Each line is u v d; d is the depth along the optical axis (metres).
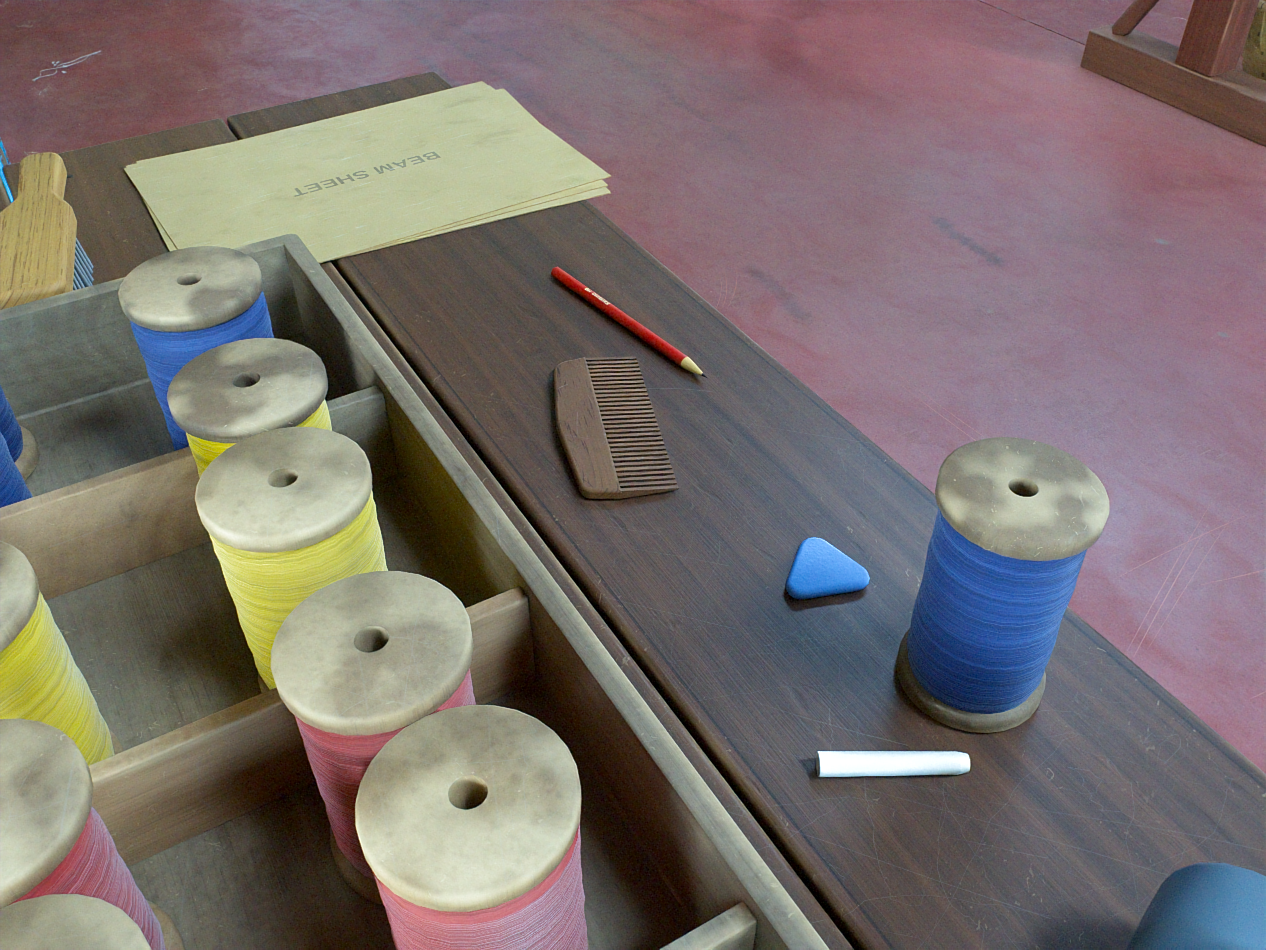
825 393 1.839
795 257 2.159
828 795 0.452
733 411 0.638
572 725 0.457
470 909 0.296
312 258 0.627
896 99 2.702
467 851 0.301
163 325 0.497
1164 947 0.362
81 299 0.599
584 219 0.803
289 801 0.439
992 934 0.409
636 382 0.651
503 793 0.314
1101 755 0.466
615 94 2.730
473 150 0.879
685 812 0.373
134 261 0.762
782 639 0.513
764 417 0.633
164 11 3.166
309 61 2.891
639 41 2.985
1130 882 0.424
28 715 0.383
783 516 0.573
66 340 0.607
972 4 3.184
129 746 0.458
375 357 0.557
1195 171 2.418
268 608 0.417
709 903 0.383
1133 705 0.484
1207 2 2.510
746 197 2.338
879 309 2.023
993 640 0.440
